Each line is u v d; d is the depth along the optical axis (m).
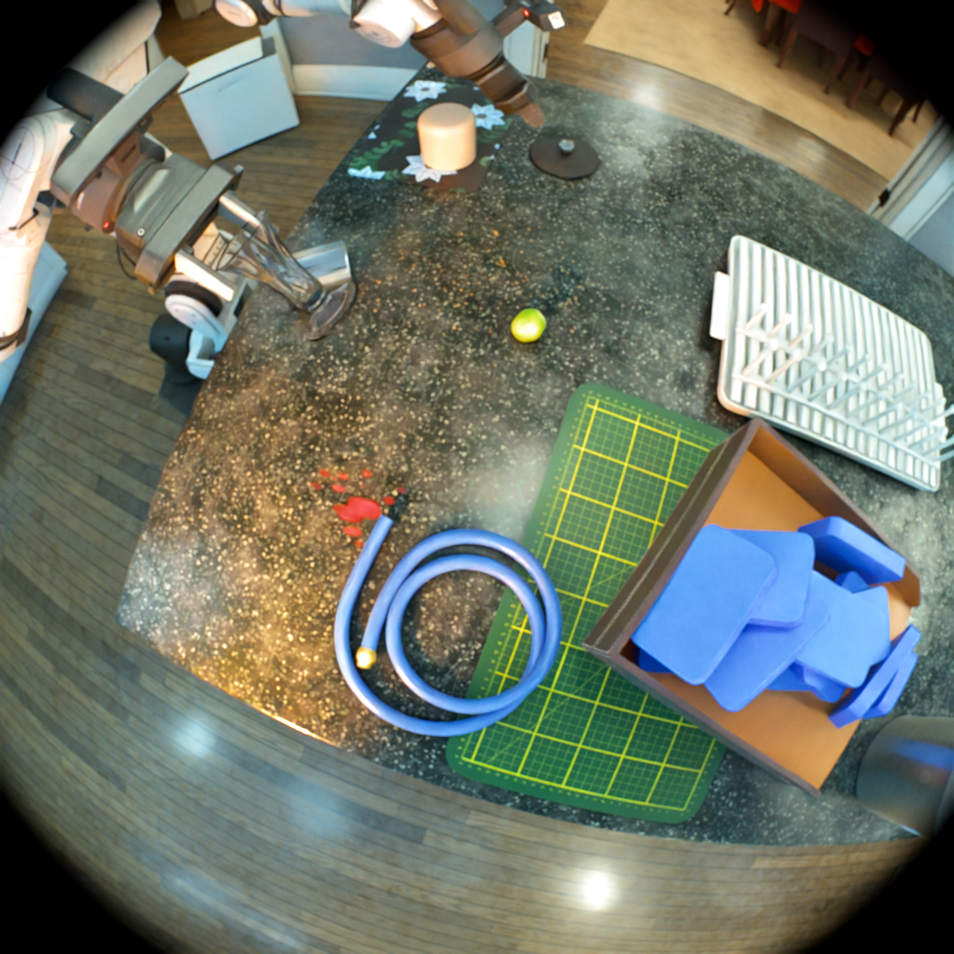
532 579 0.535
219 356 0.598
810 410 0.580
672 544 0.457
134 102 0.221
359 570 0.523
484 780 0.481
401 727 0.487
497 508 0.555
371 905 1.167
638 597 0.442
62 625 1.355
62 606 1.373
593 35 2.126
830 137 1.999
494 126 0.698
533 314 0.575
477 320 0.609
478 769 0.484
